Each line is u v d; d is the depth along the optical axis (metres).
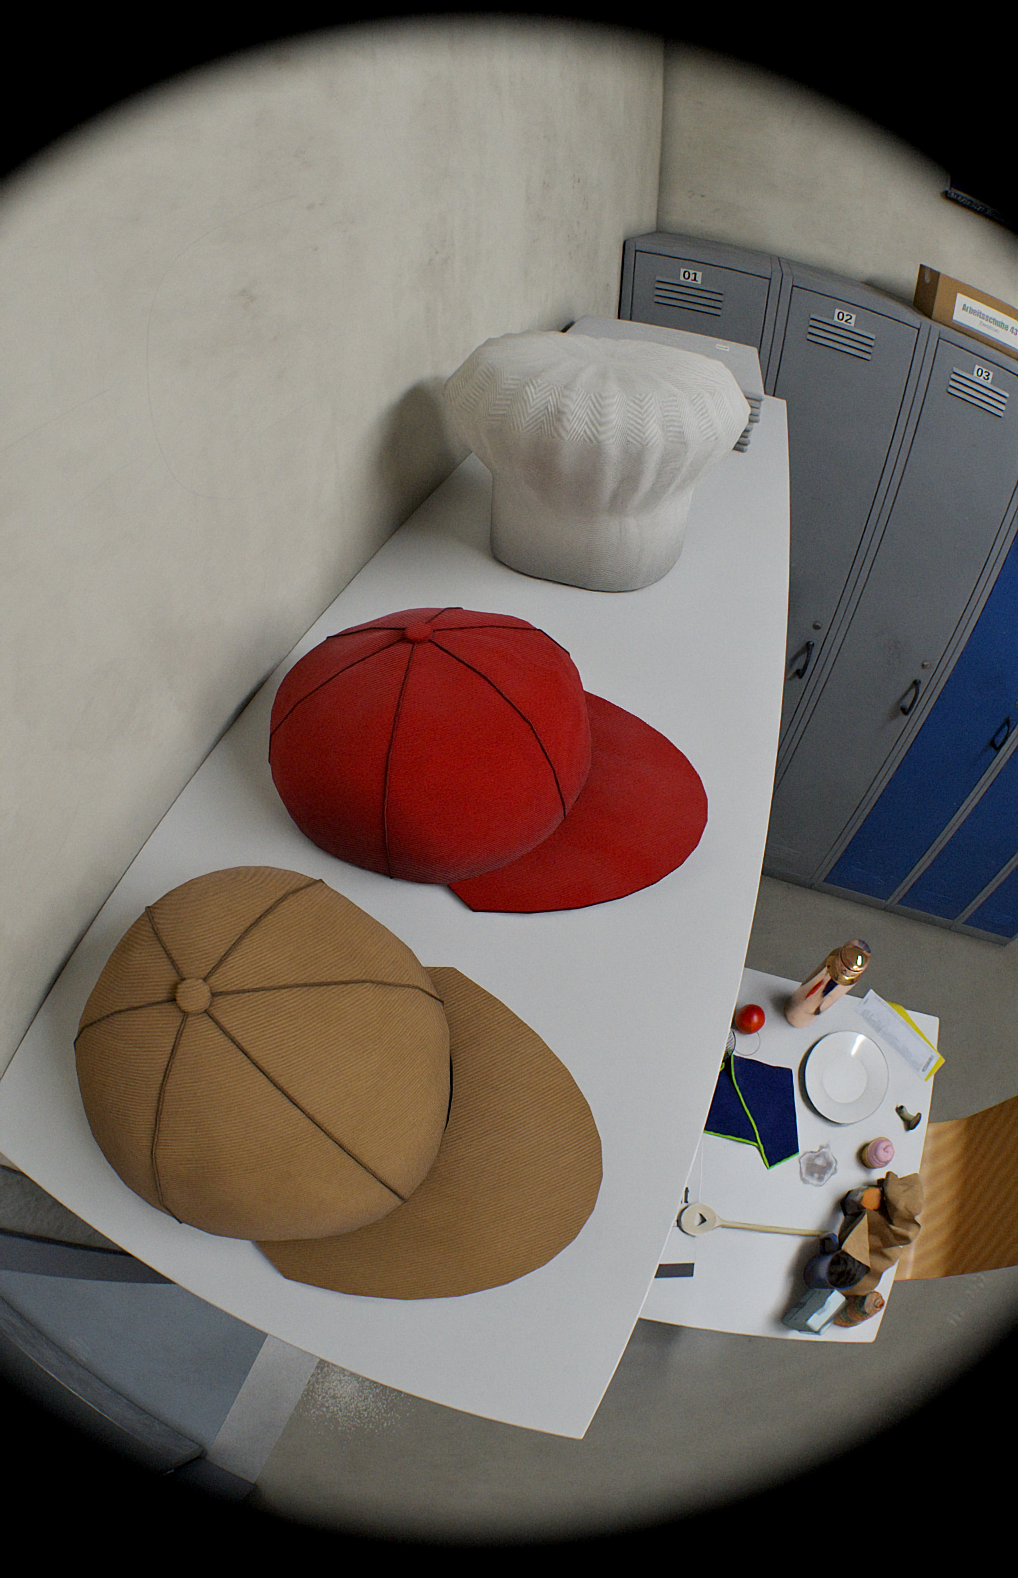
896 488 1.149
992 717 1.414
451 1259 0.234
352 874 0.364
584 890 0.349
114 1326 1.252
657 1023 0.312
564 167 0.611
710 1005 0.317
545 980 0.328
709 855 0.371
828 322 0.955
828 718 1.658
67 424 0.226
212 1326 1.309
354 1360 0.209
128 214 0.191
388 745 0.322
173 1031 0.221
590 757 0.385
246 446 0.350
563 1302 0.229
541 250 0.652
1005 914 1.869
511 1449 1.110
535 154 0.525
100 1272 0.360
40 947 0.301
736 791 0.399
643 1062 0.300
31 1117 0.266
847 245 1.077
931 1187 1.132
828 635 1.485
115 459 0.262
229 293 0.278
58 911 0.312
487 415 0.409
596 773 0.387
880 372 0.984
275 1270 0.235
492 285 0.571
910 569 1.265
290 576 0.445
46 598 0.254
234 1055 0.219
